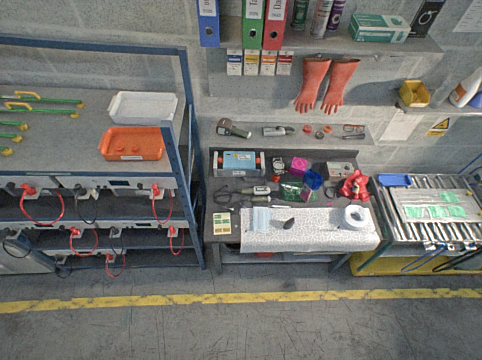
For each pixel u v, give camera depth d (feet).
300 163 6.367
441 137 6.667
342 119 6.052
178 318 7.108
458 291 8.048
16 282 7.386
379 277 8.116
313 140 5.779
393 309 7.612
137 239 6.395
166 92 5.153
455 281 8.218
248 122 5.967
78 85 5.101
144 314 7.110
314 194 6.218
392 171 7.743
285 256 7.461
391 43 4.033
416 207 6.145
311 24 4.222
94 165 4.038
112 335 6.798
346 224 5.719
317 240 5.568
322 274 8.052
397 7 4.226
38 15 4.148
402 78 5.253
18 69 4.825
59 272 7.588
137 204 5.323
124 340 6.752
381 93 5.455
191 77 5.051
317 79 4.869
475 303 7.889
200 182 7.057
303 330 7.143
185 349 6.721
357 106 5.768
